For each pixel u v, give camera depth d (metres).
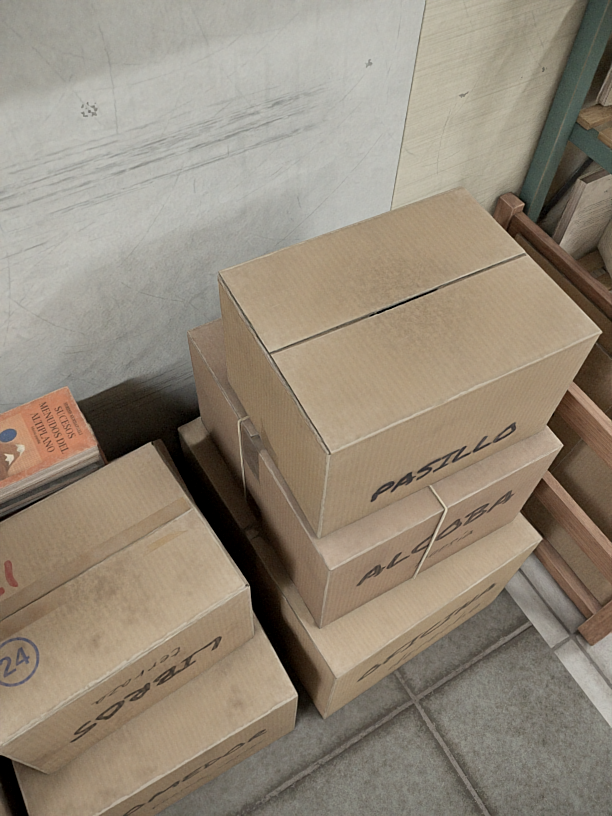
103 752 1.019
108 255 0.996
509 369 0.778
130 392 1.256
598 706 1.368
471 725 1.342
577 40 1.165
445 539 1.060
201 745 1.028
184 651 0.955
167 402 1.339
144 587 0.907
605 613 1.334
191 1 0.787
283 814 1.253
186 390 1.342
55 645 0.864
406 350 0.788
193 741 1.031
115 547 0.937
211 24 0.820
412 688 1.376
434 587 1.136
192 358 1.121
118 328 1.117
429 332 0.803
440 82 1.086
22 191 0.852
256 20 0.846
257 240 1.135
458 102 1.141
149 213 0.979
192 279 1.123
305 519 0.915
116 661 0.861
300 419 0.758
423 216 0.910
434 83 1.081
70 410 1.020
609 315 1.284
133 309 1.103
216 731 1.039
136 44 0.791
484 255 0.874
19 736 0.818
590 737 1.337
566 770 1.305
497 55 1.107
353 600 1.055
